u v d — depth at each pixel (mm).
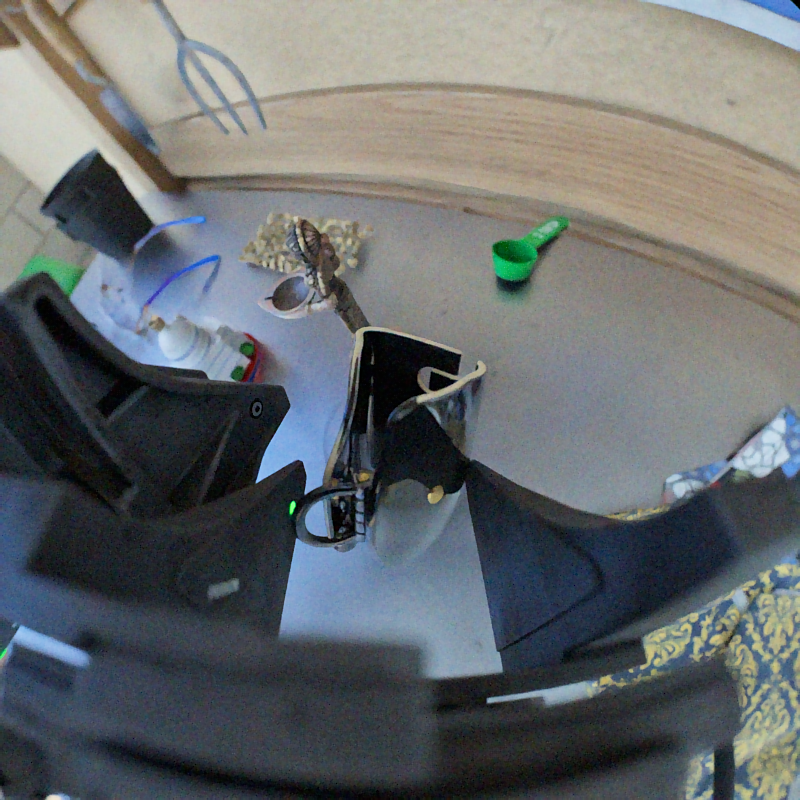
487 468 129
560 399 260
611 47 175
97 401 79
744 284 269
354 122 326
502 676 61
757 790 97
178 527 60
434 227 344
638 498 223
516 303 295
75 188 352
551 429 255
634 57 172
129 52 311
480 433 268
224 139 416
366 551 259
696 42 133
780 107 130
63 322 58
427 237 342
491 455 260
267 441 150
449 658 220
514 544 94
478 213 382
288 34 264
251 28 263
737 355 230
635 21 146
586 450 244
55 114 479
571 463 244
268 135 385
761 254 223
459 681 61
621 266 282
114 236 447
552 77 224
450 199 389
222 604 70
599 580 55
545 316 285
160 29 271
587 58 193
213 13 247
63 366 57
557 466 246
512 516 96
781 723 109
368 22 233
